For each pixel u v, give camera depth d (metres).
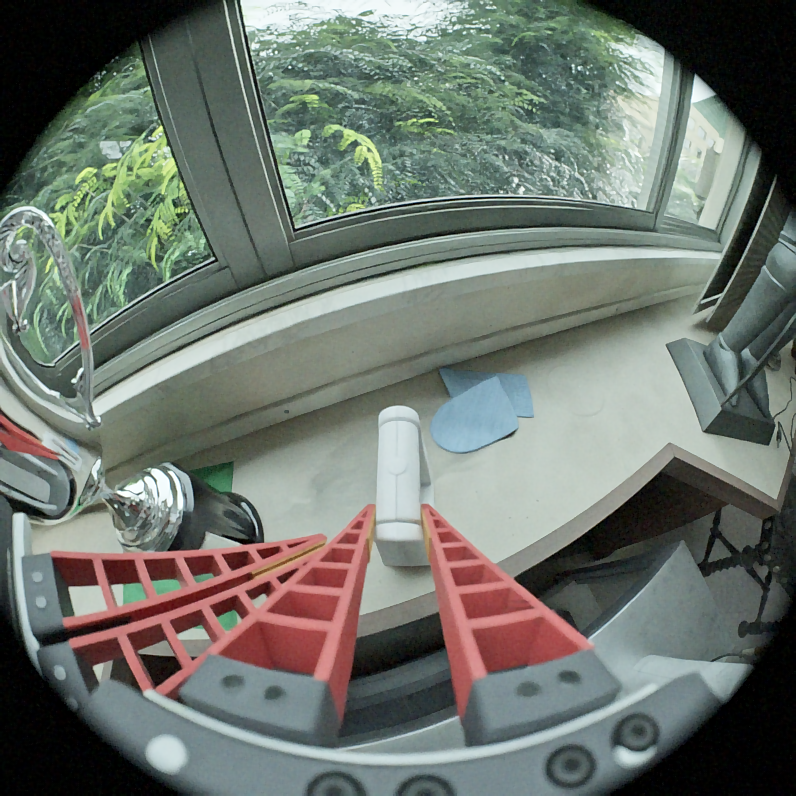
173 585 0.223
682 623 0.214
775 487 0.169
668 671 0.140
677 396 0.312
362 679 0.551
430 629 0.733
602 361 0.369
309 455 0.323
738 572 0.500
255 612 0.052
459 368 0.384
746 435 0.229
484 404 0.323
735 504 0.215
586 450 0.288
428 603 0.216
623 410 0.313
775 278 0.117
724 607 0.444
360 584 0.082
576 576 0.632
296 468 0.314
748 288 0.388
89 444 0.100
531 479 0.278
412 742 0.201
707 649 0.158
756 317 0.172
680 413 0.294
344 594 0.065
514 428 0.309
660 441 0.275
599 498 0.251
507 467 0.290
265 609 0.054
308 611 0.065
